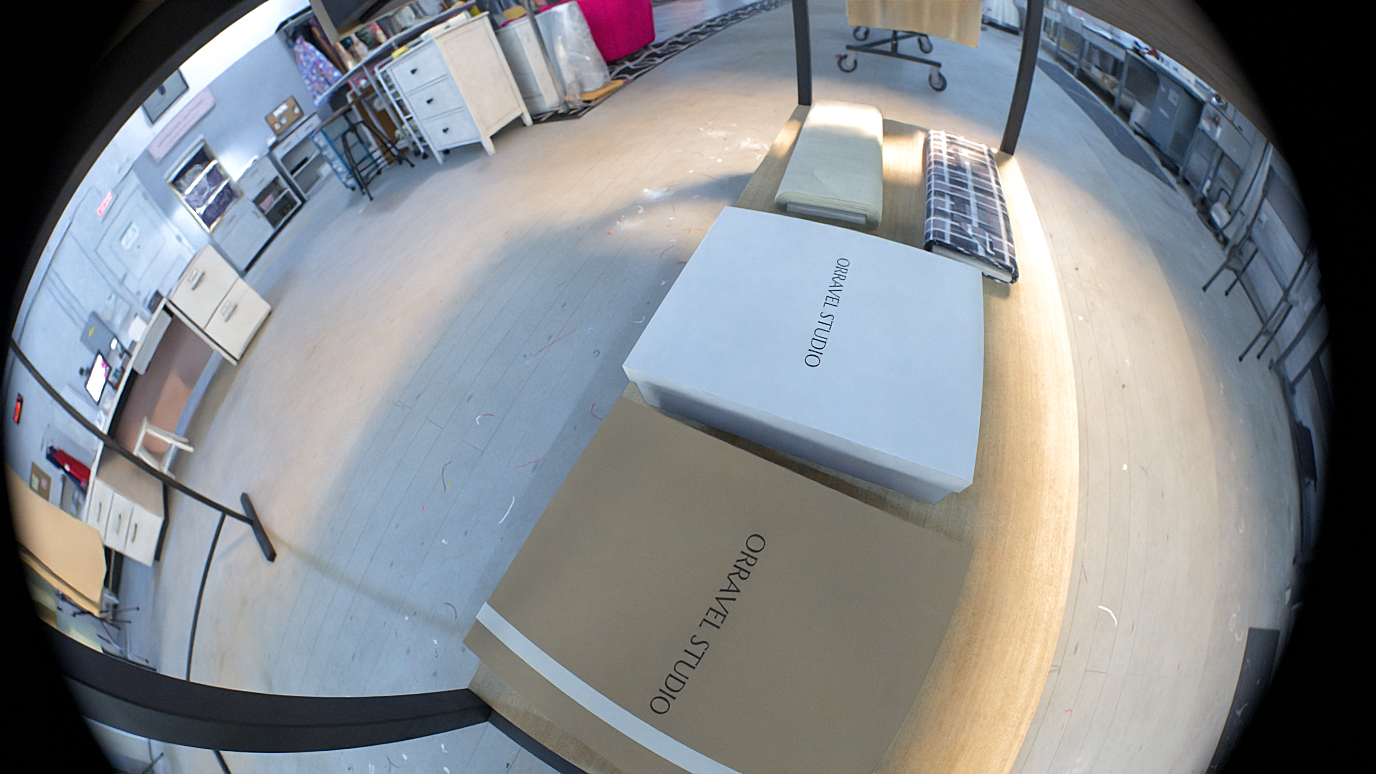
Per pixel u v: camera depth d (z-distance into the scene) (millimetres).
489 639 352
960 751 261
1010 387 466
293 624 722
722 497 387
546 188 1453
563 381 932
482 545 765
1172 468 453
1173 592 322
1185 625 256
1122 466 523
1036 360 473
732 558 356
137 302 1569
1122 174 1006
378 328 1249
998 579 354
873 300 466
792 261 523
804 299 486
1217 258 599
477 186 1655
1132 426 550
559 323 1032
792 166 710
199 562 915
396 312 1265
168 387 1374
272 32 1683
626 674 317
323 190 3202
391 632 690
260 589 796
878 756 231
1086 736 281
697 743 273
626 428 446
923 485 396
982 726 268
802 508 365
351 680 631
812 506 364
